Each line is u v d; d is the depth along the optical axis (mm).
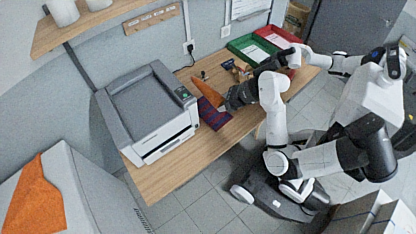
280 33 1411
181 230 1236
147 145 708
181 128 795
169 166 791
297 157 493
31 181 604
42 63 573
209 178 1489
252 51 1266
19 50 471
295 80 1100
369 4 1362
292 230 1200
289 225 1226
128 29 746
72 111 816
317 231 1171
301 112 1870
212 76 1122
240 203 1357
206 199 1383
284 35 1390
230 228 1243
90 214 597
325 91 2050
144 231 1035
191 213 1317
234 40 1266
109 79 865
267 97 545
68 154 729
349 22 1672
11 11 373
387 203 692
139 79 814
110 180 1102
